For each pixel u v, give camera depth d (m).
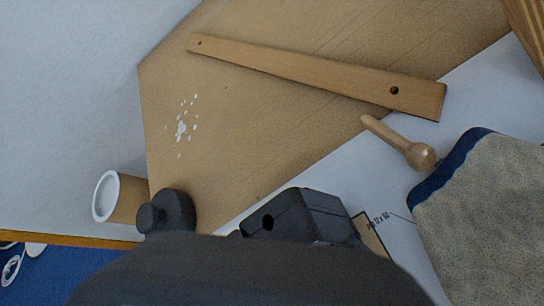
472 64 0.226
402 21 0.274
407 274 0.051
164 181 0.378
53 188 0.713
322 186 0.257
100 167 0.707
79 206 0.780
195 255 0.052
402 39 0.267
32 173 0.666
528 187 0.168
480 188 0.190
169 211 0.322
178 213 0.315
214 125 0.365
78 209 0.787
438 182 0.207
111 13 0.486
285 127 0.303
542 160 0.164
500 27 0.225
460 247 0.183
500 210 0.180
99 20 0.489
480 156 0.190
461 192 0.197
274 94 0.328
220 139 0.350
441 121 0.223
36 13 0.459
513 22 0.191
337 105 0.279
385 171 0.233
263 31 0.379
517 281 0.165
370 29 0.290
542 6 0.139
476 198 0.190
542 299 0.156
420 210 0.201
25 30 0.470
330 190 0.252
